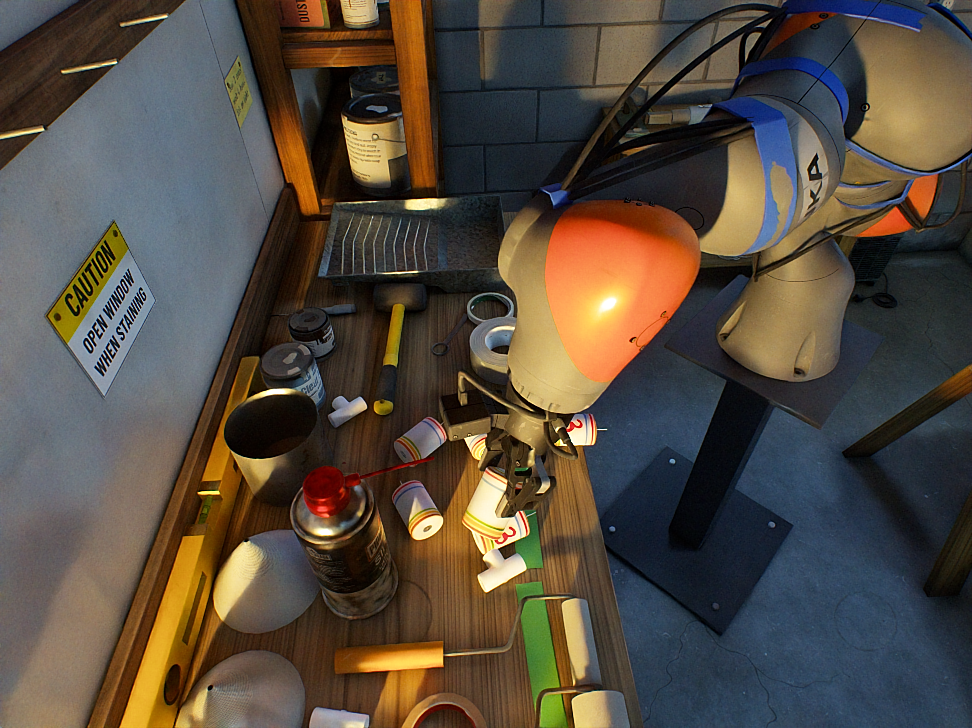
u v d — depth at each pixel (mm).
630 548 1753
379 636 762
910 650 1551
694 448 2021
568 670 729
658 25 2046
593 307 460
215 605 791
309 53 1231
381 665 714
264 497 890
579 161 498
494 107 2212
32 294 578
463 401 573
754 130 494
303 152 1379
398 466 666
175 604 733
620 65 2132
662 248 438
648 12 2015
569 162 2383
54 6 633
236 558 756
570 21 2020
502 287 1253
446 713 698
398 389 1065
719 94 2224
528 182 2434
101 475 670
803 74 538
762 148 496
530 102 2206
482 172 2391
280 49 1224
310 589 796
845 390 1145
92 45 663
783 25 597
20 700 536
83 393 646
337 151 1694
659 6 2004
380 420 1015
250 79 1232
